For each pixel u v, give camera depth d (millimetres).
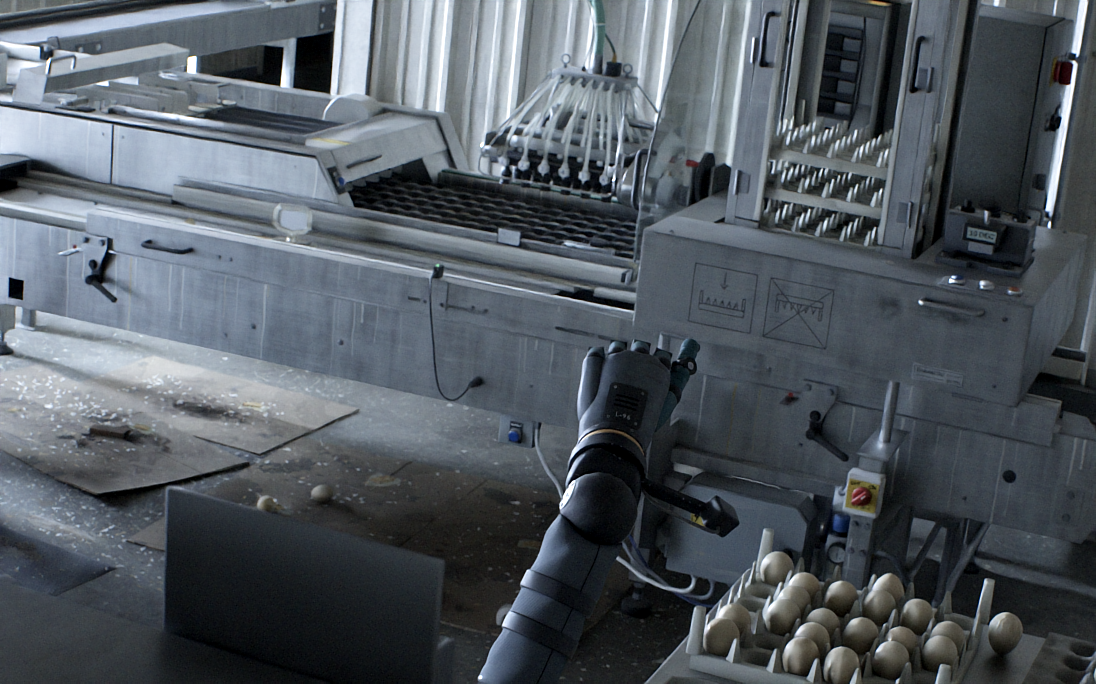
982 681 2441
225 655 806
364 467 5364
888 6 4401
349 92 5930
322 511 5032
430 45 5821
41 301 4569
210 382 5904
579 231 4755
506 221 4762
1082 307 5375
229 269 4345
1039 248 4059
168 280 4425
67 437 5320
